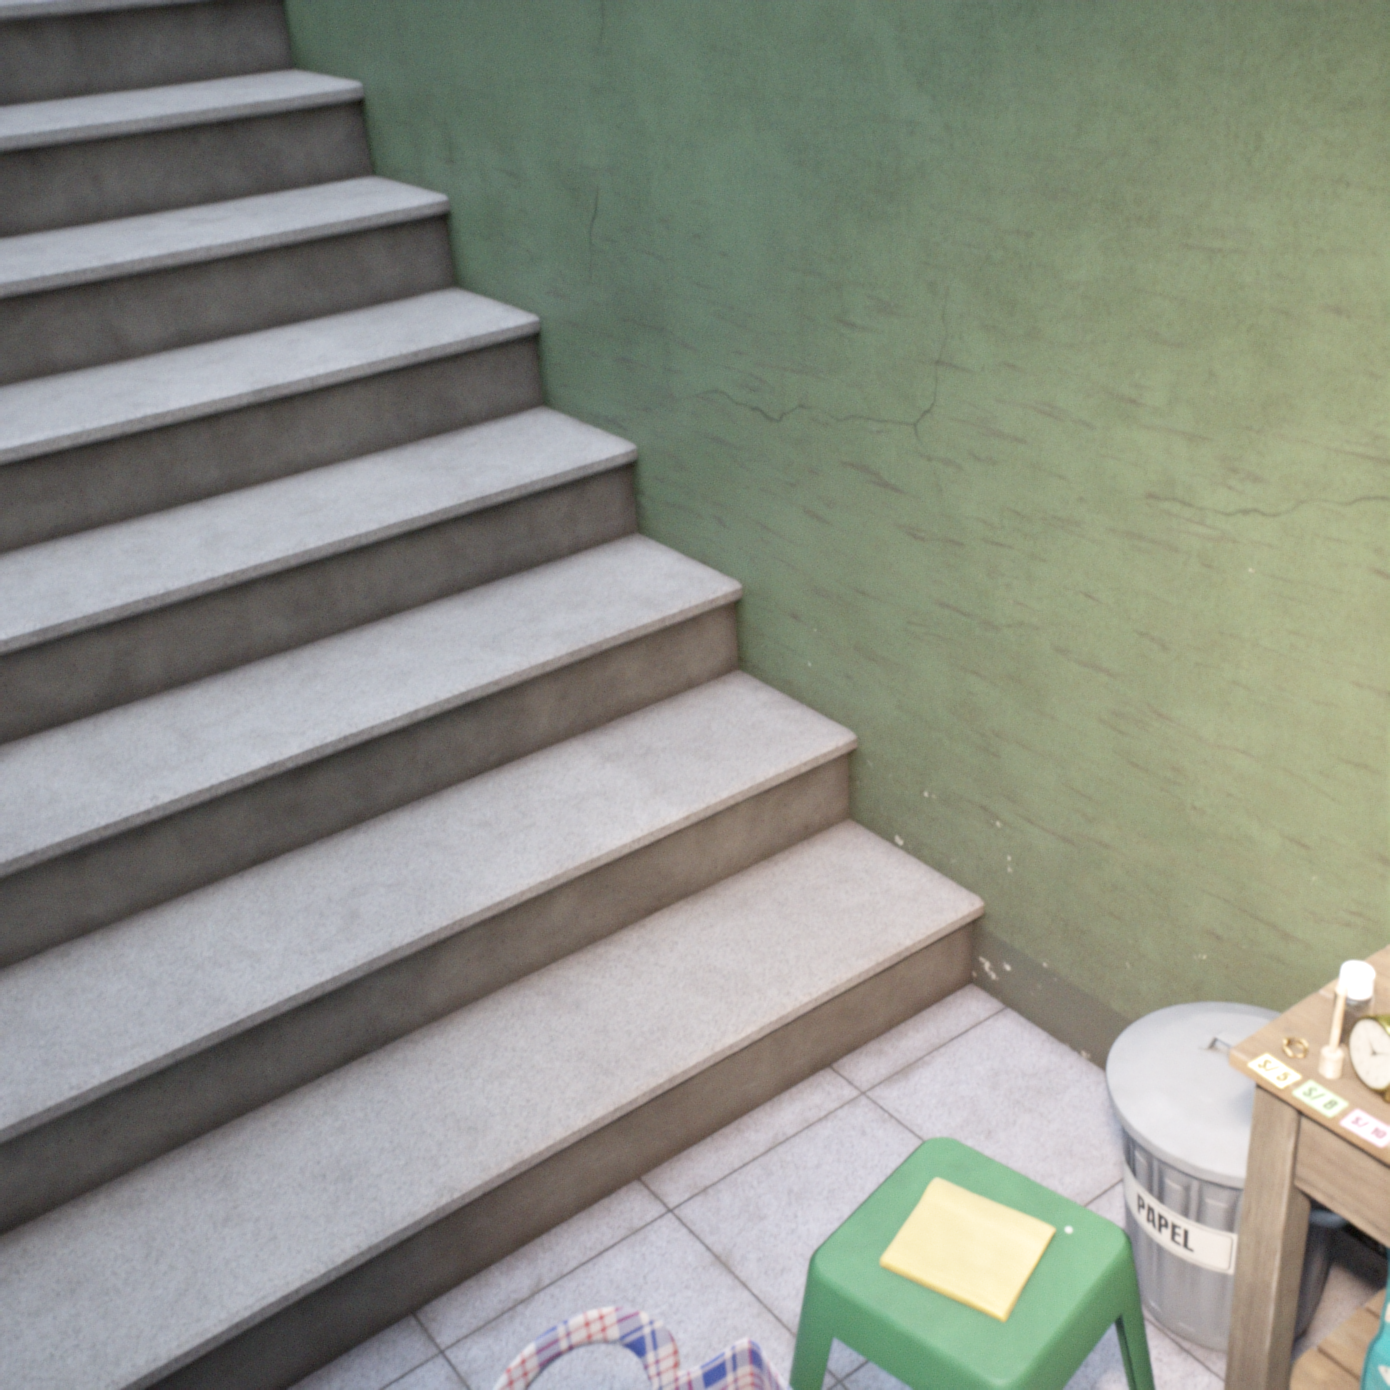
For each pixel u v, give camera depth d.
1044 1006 2.818
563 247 3.254
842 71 2.450
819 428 2.780
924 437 2.570
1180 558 2.232
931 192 2.382
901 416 2.598
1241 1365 1.891
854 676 2.941
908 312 2.505
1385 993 1.756
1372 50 1.791
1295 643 2.126
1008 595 2.535
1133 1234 2.294
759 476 2.971
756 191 2.705
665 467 3.223
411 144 3.623
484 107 3.319
